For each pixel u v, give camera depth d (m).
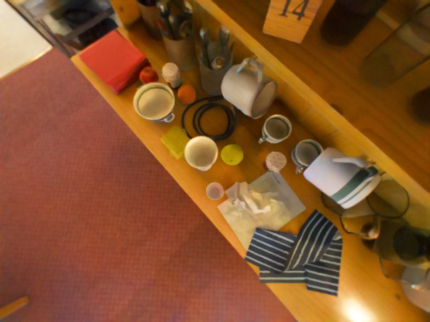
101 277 1.302
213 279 1.314
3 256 1.321
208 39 0.497
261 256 0.518
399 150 0.216
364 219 0.548
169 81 0.581
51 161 1.478
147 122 0.603
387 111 0.227
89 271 1.309
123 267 1.319
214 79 0.543
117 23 1.169
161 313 1.262
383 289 0.508
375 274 0.516
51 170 1.462
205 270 1.325
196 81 0.640
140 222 1.388
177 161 0.576
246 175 0.571
